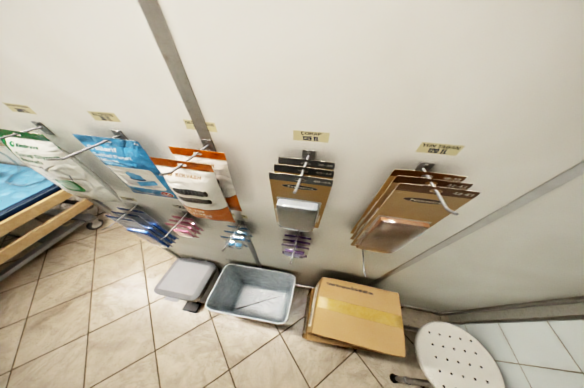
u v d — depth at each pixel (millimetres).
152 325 1214
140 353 1107
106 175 566
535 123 249
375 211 398
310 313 955
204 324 1225
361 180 391
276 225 634
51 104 375
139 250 1624
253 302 1322
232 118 326
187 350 1123
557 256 486
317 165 342
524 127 255
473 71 217
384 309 795
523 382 771
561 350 685
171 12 223
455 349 878
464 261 600
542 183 320
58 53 288
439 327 944
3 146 1372
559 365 682
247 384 1020
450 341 901
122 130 399
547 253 483
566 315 704
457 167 325
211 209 402
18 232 1504
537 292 695
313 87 262
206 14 219
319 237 649
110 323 1216
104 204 761
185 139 387
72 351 1106
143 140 412
